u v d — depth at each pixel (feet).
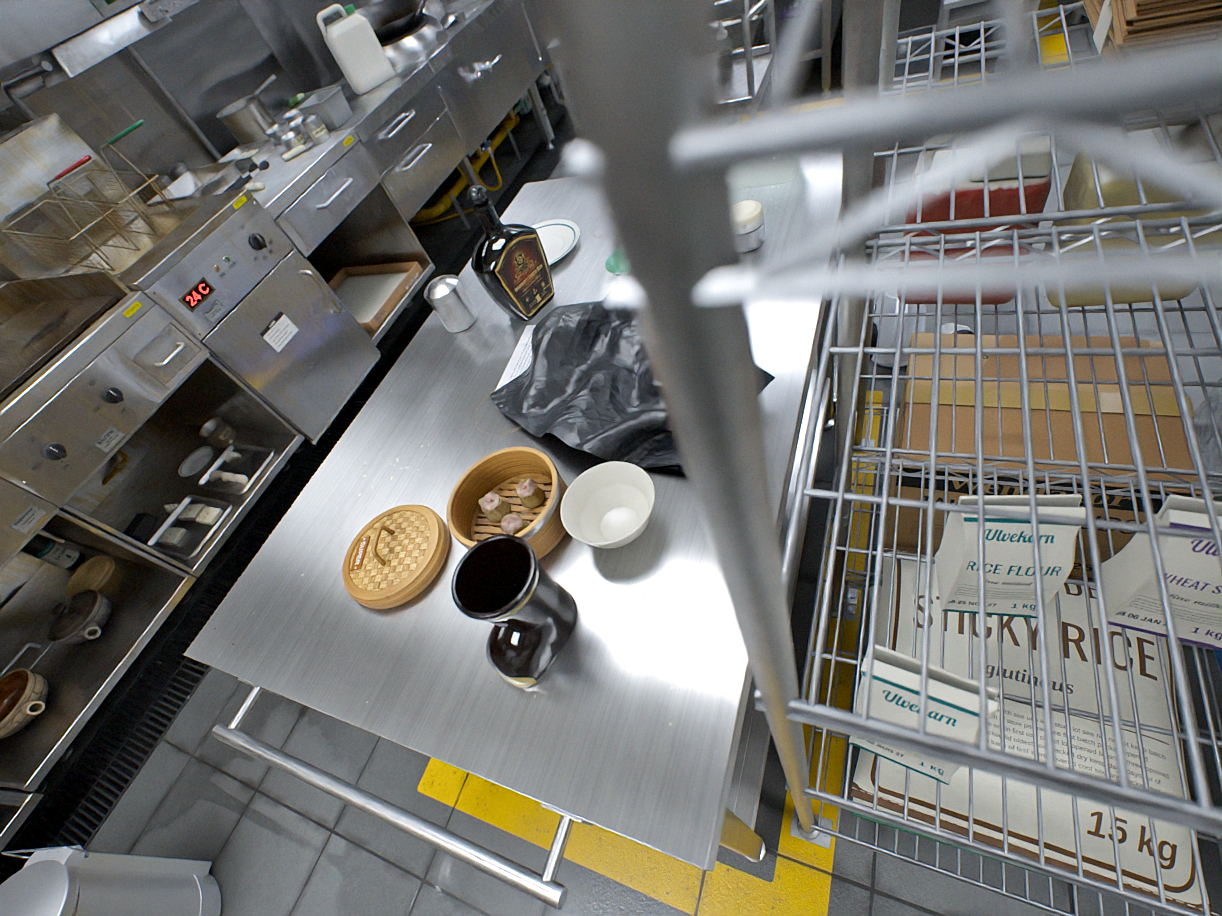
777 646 0.872
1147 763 2.285
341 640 2.302
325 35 7.480
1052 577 1.945
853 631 4.224
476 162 10.480
